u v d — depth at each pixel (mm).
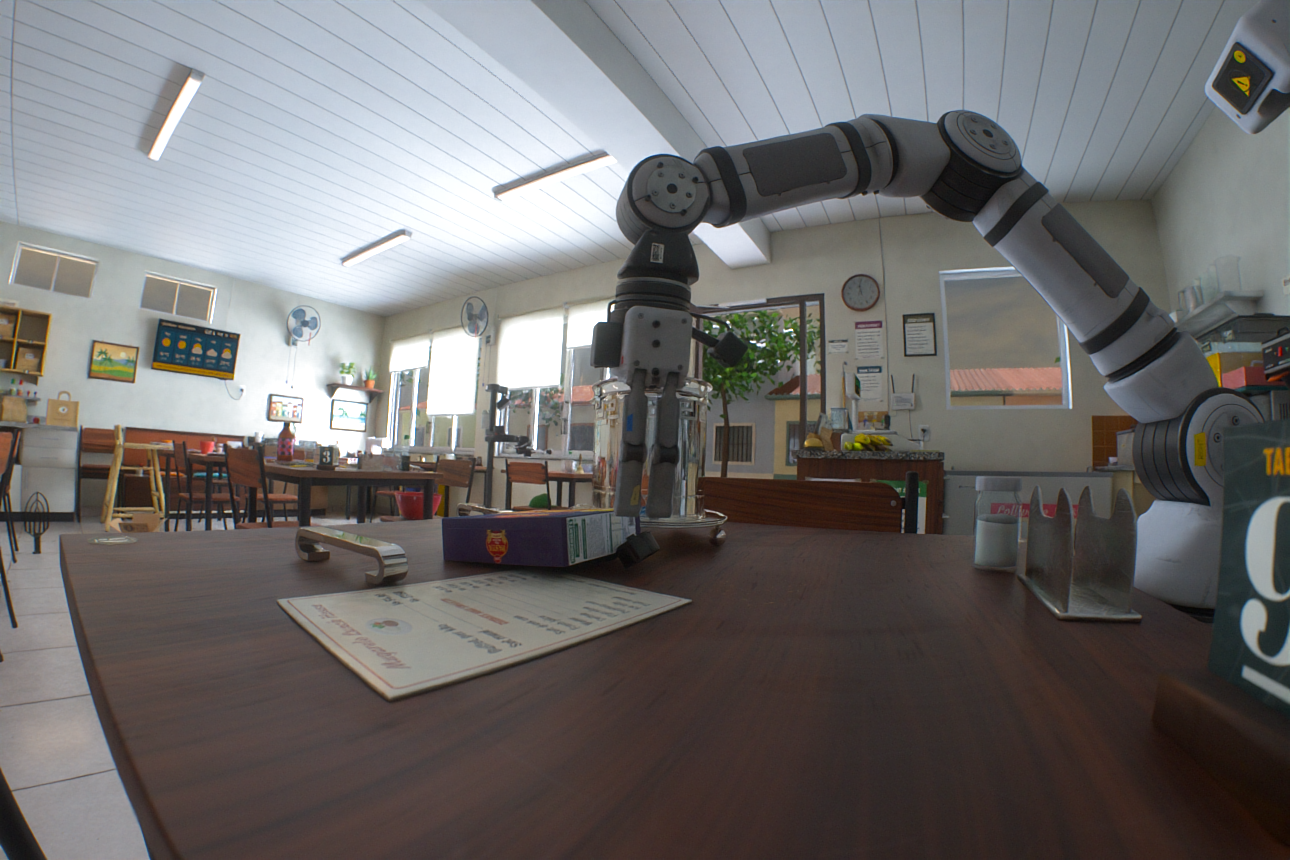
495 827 102
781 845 99
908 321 3511
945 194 459
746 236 3609
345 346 6413
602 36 1955
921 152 419
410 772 120
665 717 168
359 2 1705
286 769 109
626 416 392
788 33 1955
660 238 389
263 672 163
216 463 2824
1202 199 1948
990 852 85
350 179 3240
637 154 2626
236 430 5130
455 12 1577
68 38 1366
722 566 456
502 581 353
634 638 254
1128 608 234
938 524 1744
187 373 4548
